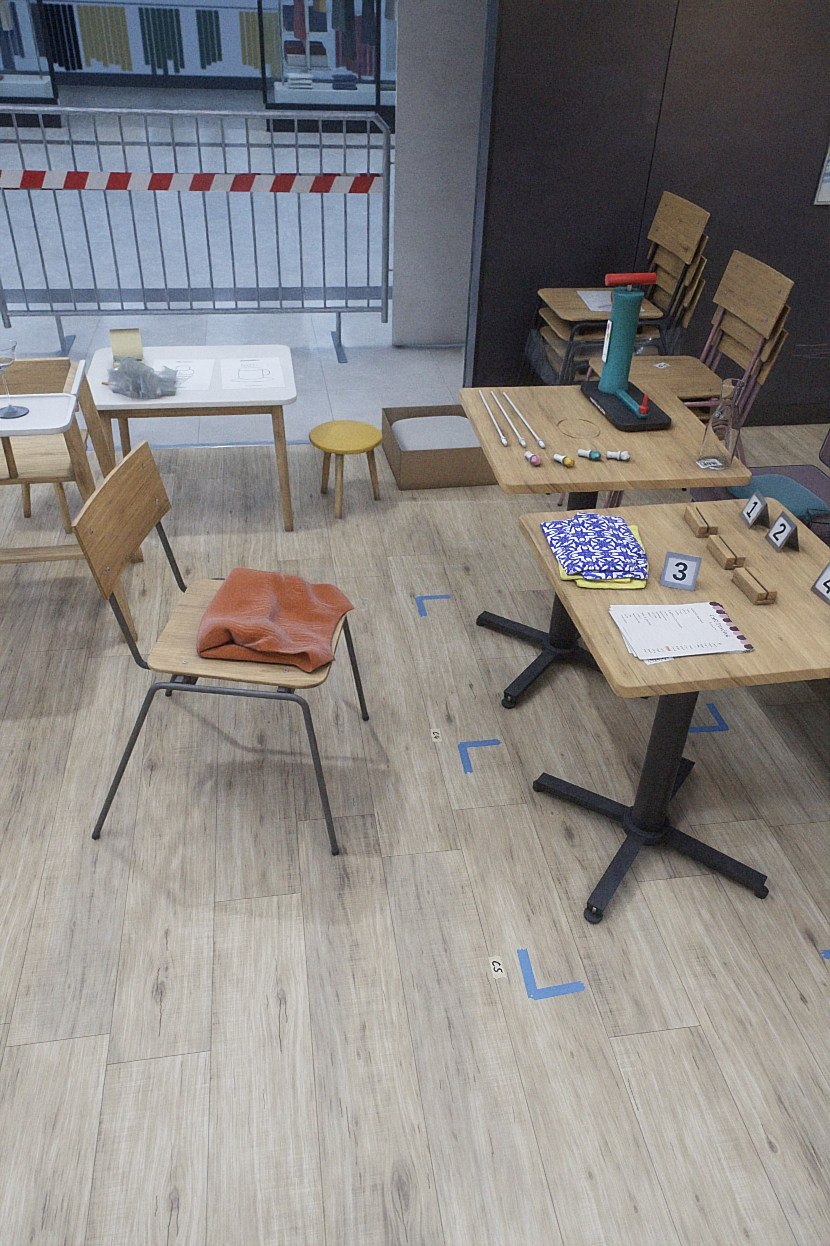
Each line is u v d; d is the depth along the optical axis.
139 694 2.602
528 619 2.965
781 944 1.992
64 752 2.403
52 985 1.860
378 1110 1.676
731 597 1.738
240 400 3.026
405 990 1.873
